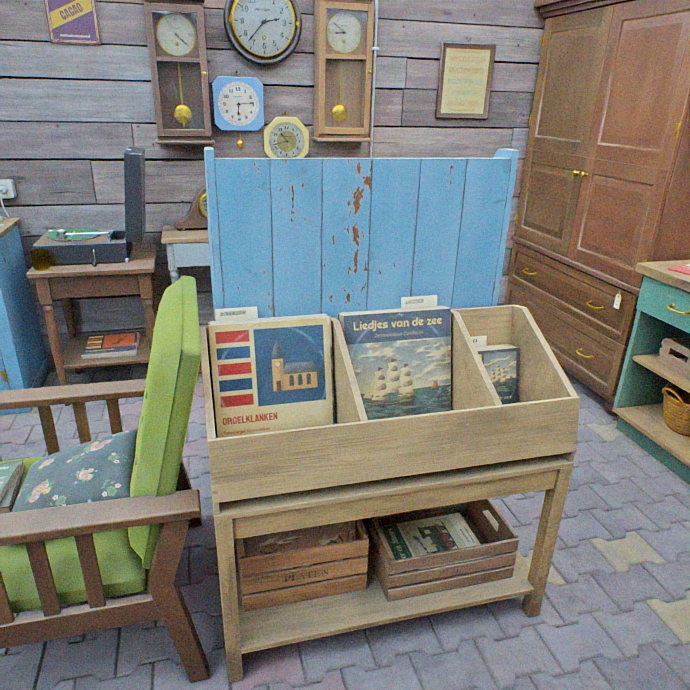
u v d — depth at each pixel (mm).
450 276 1648
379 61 2965
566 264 3051
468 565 1644
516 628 1691
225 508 1307
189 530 2041
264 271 1502
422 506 1444
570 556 1967
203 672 1505
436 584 1642
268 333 1471
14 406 1696
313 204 1464
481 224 1606
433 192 1532
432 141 3204
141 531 1353
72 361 2792
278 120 2902
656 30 2340
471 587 1679
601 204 2737
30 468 1586
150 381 1266
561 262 3088
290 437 1281
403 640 1645
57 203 2850
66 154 2775
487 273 1675
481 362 1500
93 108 2727
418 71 3035
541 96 3126
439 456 1389
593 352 2880
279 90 2900
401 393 1606
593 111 2736
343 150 3100
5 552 1380
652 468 2454
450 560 1616
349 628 1546
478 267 1659
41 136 2719
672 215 2425
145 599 1378
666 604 1787
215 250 1447
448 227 1585
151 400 1250
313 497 1350
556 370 1520
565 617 1732
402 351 1583
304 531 1601
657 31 2335
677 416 2463
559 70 2958
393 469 1364
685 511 2200
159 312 1549
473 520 1912
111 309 3129
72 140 2758
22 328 2769
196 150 2914
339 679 1531
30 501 1417
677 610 1766
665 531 2094
